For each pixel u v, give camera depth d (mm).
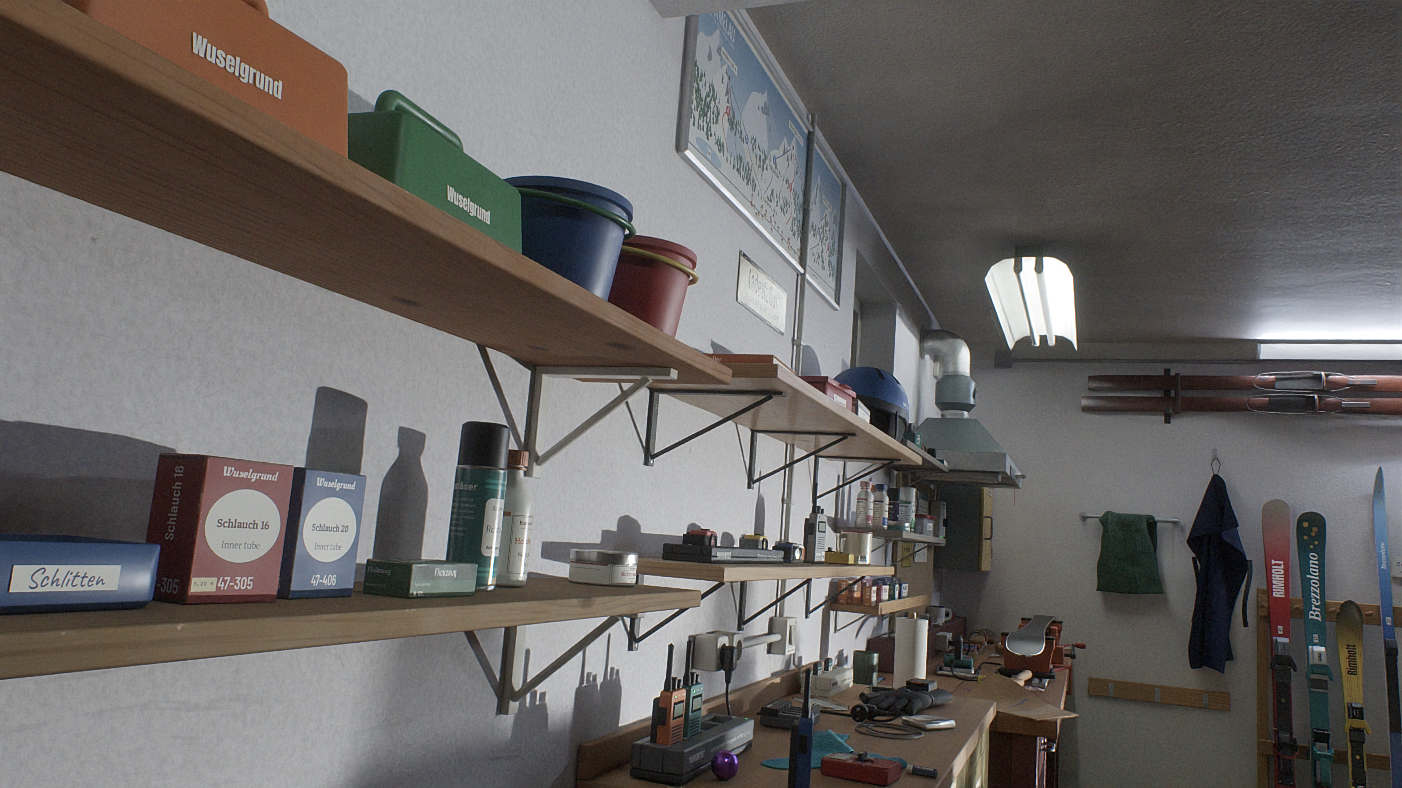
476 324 1074
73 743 728
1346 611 4365
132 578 609
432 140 839
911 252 3665
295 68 686
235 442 861
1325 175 2692
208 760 841
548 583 1220
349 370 991
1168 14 1973
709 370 1282
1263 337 4547
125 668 767
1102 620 4773
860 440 2214
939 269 3856
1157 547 4741
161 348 791
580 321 1017
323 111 707
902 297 3840
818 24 2111
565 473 1403
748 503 2156
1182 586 4677
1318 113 2340
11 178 679
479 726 1216
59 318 712
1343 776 4339
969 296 4222
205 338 830
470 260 810
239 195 685
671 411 1752
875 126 2598
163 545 679
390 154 796
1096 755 4688
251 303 874
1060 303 3916
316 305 948
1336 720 4381
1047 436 4996
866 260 3223
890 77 2323
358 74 995
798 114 2431
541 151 1326
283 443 912
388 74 1037
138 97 529
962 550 4592
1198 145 2564
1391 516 4432
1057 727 2566
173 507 680
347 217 717
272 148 596
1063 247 3473
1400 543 4404
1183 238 3285
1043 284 3517
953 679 3275
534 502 1326
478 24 1186
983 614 4966
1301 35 2012
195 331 820
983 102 2414
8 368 680
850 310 3025
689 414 1831
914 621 2782
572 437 1294
